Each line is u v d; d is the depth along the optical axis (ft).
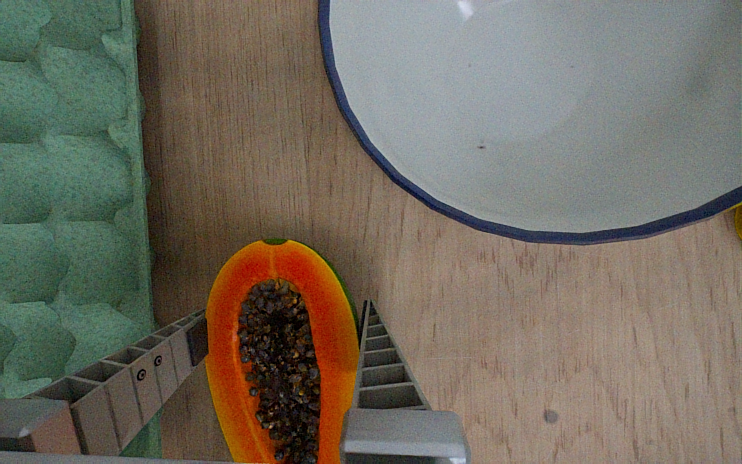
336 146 0.575
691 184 0.329
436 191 0.412
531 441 0.530
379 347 0.382
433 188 0.420
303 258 0.434
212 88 0.622
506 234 0.317
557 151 0.470
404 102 0.493
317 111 0.579
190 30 0.625
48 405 0.266
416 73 0.503
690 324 0.474
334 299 0.426
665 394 0.486
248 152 0.612
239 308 0.469
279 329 0.517
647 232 0.290
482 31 0.505
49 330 0.680
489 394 0.540
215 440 0.661
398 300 0.565
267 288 0.447
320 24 0.343
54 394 0.318
